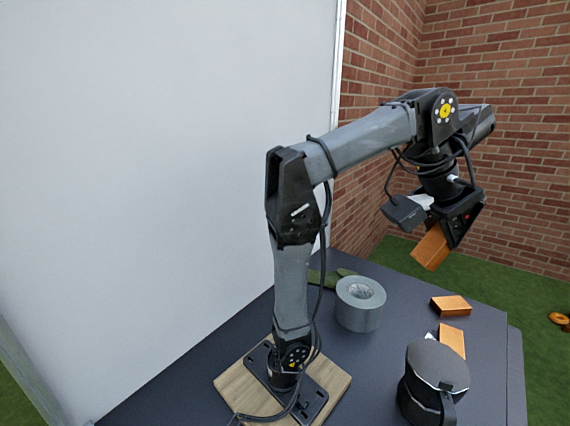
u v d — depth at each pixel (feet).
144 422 1.512
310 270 2.847
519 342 2.008
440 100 1.073
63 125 1.064
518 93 6.419
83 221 1.207
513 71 6.339
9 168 0.975
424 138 1.236
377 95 5.413
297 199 1.020
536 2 5.753
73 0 0.994
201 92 1.502
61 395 1.327
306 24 2.051
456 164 1.298
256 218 2.182
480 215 7.812
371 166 6.261
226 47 1.554
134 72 1.214
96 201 1.227
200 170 1.632
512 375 1.765
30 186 1.034
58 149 1.071
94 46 1.077
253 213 2.135
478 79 6.776
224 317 2.186
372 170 6.409
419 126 1.133
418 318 2.229
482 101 6.879
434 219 1.642
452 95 1.083
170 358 1.836
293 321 1.372
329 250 3.281
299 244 1.114
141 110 1.279
